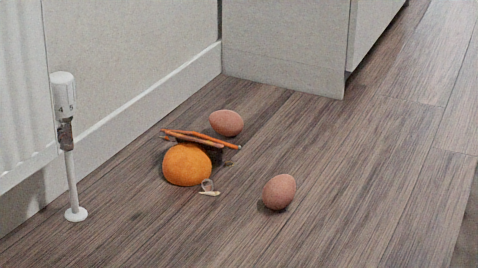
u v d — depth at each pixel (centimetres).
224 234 108.0
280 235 107.1
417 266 96.1
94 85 126.3
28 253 102.0
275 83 164.7
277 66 163.0
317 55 156.2
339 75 154.6
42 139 99.4
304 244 104.4
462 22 206.4
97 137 127.3
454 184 118.2
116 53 131.3
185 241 106.3
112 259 101.4
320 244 104.1
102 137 128.8
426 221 107.7
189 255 102.6
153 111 145.1
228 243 105.5
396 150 132.3
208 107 154.5
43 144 99.8
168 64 150.6
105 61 128.4
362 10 151.9
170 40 149.7
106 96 130.5
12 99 92.6
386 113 148.6
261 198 118.2
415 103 152.7
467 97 154.1
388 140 136.6
